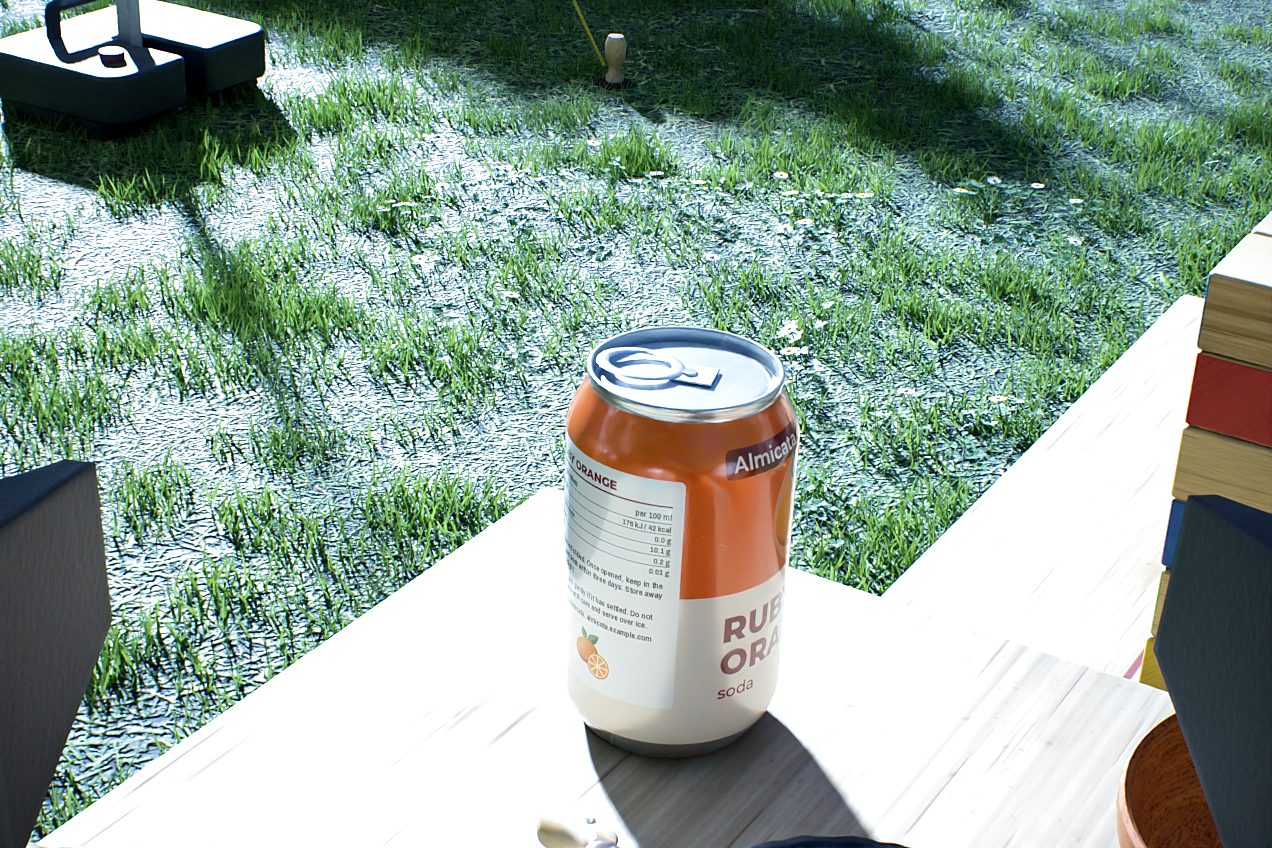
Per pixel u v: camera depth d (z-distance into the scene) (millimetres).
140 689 1680
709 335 606
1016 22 3563
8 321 2300
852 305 2433
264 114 2962
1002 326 2405
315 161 2798
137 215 2597
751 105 3075
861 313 2372
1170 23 3604
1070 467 1181
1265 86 3298
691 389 576
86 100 2808
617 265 2518
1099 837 587
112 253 2485
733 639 590
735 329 2321
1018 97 3185
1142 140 2997
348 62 3196
